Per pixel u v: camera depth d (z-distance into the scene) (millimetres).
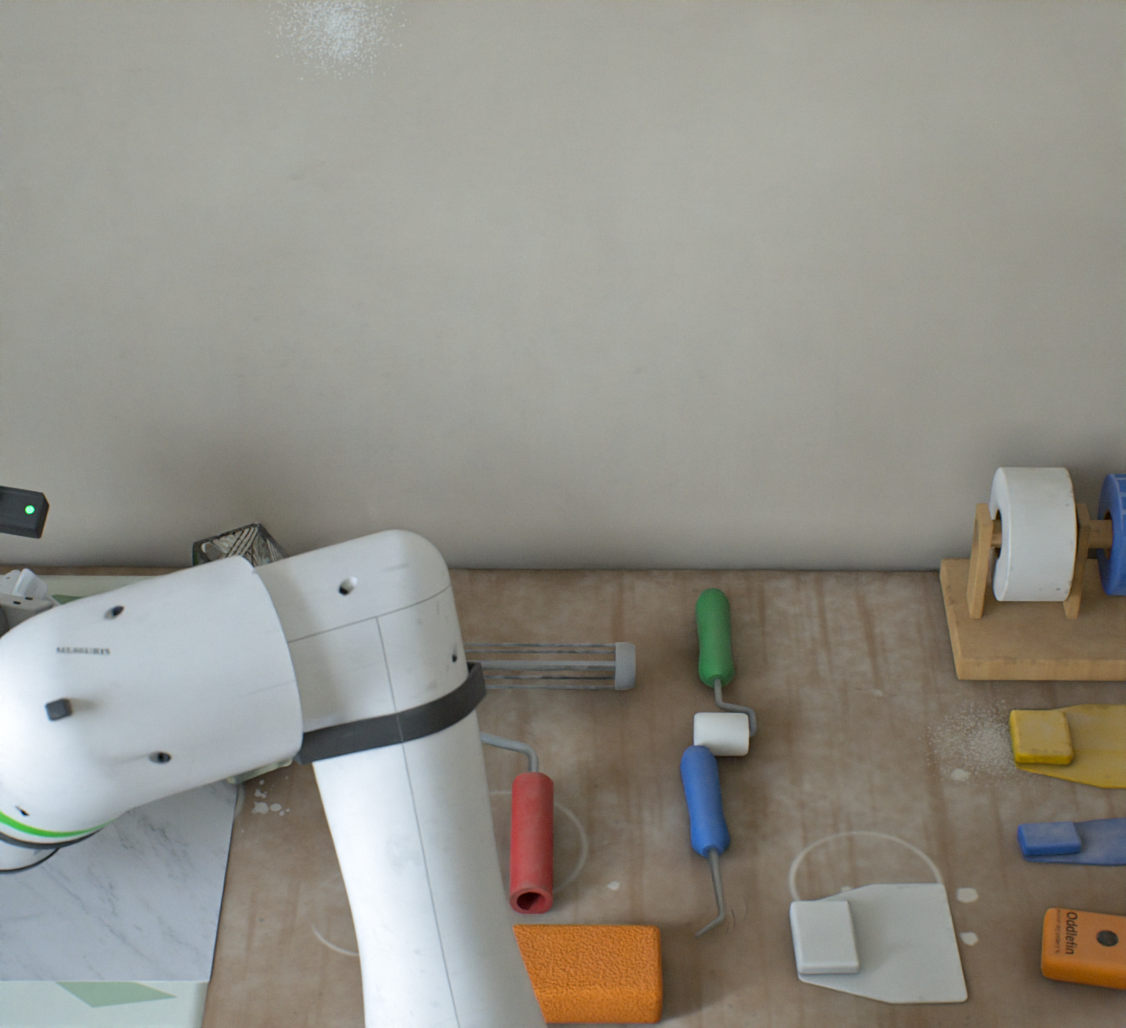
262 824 2131
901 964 2009
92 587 2370
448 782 1635
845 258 2214
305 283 2232
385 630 1602
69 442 2329
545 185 2176
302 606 1592
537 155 2160
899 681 2269
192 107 2138
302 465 2341
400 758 1620
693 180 2172
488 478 2347
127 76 2123
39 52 2111
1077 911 2023
